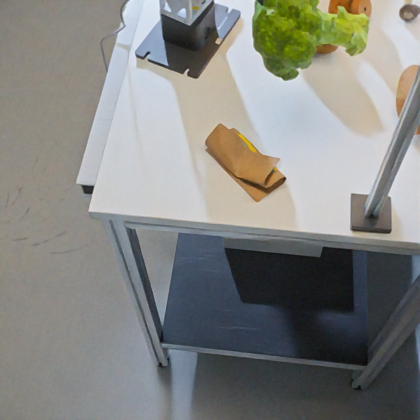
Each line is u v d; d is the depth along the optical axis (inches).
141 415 62.92
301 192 36.12
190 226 35.84
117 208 35.80
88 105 84.29
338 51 41.88
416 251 35.99
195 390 64.12
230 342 57.31
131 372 65.22
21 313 68.89
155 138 38.37
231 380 64.58
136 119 39.18
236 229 35.48
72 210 75.69
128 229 38.72
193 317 58.64
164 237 73.50
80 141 81.14
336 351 56.67
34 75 87.34
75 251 72.77
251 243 60.80
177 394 63.94
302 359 56.88
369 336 66.73
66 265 71.85
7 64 88.54
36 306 69.29
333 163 37.13
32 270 71.60
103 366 65.61
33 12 94.02
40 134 81.87
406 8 42.31
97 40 90.67
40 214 75.49
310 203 35.72
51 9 94.28
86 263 71.93
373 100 39.60
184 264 61.54
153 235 73.67
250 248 61.78
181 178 36.79
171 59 41.30
